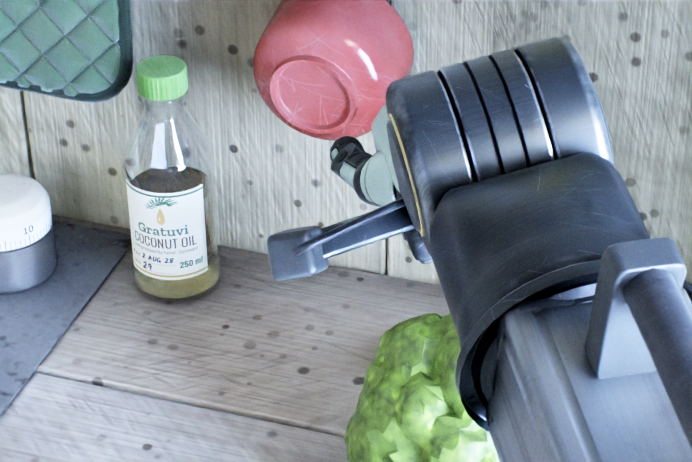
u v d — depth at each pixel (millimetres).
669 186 1118
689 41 1060
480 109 606
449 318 948
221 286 1211
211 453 1064
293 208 1223
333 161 850
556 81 608
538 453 519
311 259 662
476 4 1093
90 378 1128
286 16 1073
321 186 1205
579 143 604
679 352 468
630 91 1091
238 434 1079
